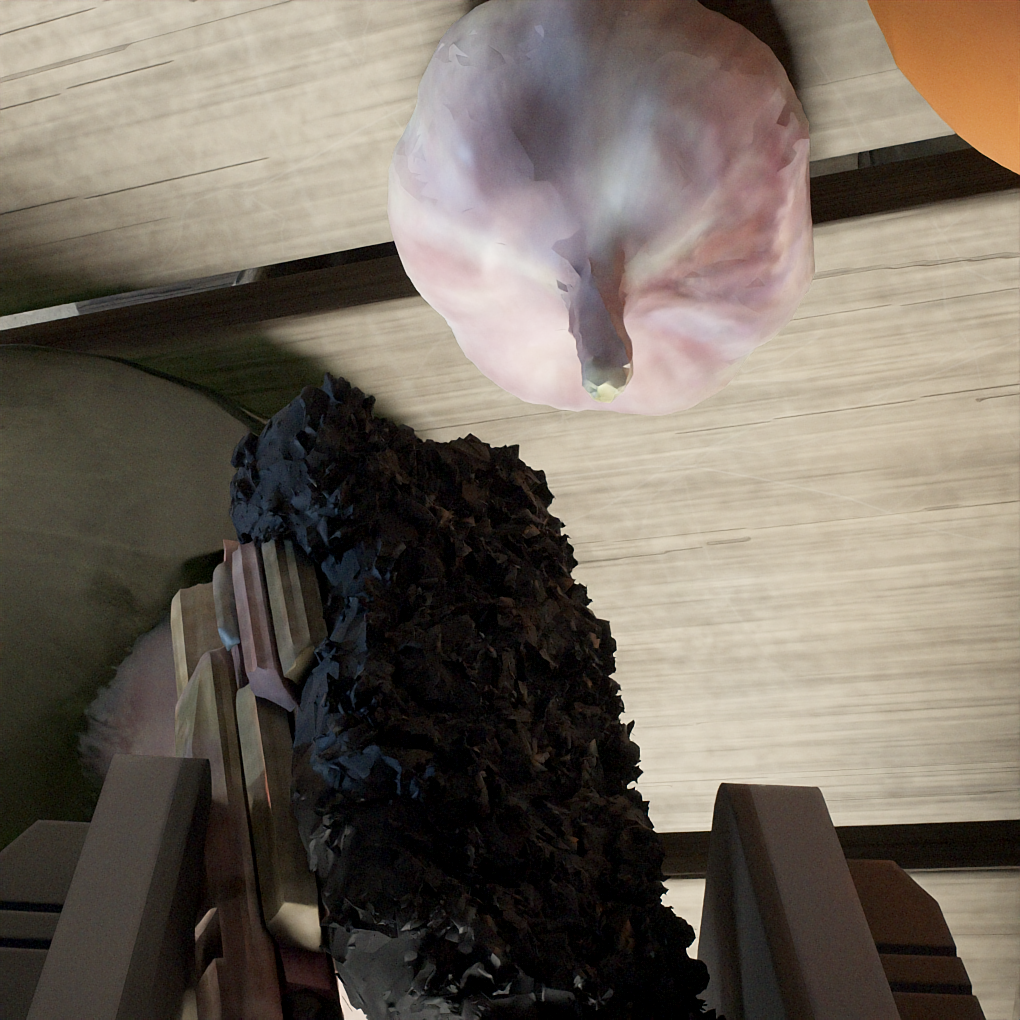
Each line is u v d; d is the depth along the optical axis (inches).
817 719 11.81
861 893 5.07
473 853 4.83
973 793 11.67
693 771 12.36
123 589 13.34
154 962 4.46
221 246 11.59
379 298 11.54
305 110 10.92
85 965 4.44
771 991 4.51
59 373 12.58
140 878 4.78
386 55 10.57
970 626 11.09
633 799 5.36
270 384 12.00
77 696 14.04
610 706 5.67
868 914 4.98
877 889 5.09
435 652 5.42
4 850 5.18
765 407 10.86
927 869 12.16
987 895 11.99
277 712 5.73
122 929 4.58
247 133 11.13
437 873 4.81
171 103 11.21
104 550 13.21
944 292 10.13
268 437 6.26
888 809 11.96
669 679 12.05
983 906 12.05
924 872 12.16
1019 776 11.49
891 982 4.70
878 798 11.94
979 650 11.15
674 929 5.04
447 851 4.87
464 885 4.84
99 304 33.50
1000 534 10.73
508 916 4.76
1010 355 10.18
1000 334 10.14
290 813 5.37
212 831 5.46
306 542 5.95
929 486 10.74
